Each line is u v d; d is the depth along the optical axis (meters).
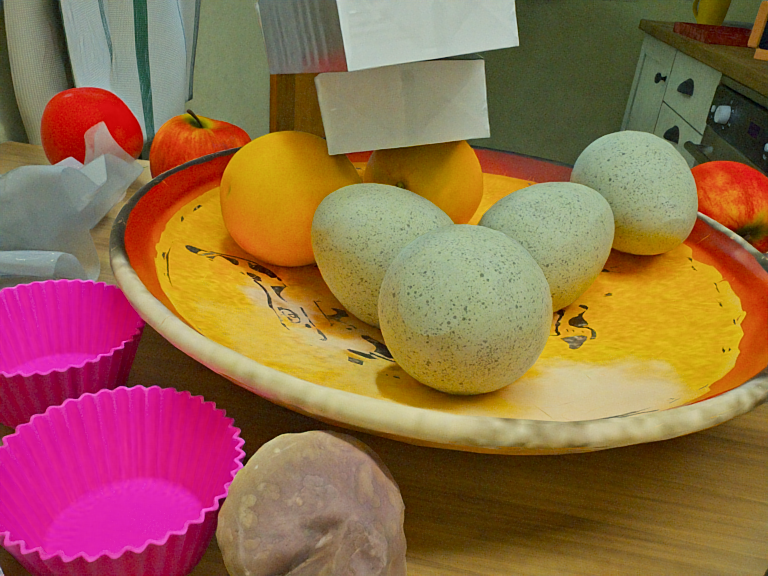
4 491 0.183
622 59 2.923
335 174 0.299
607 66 2.945
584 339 0.290
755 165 1.372
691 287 0.318
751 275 0.303
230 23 0.970
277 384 0.190
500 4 0.253
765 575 0.171
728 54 1.612
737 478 0.251
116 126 0.424
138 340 0.252
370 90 0.287
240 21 1.008
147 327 0.308
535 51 2.963
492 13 0.253
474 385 0.214
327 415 0.186
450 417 0.181
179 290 0.267
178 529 0.205
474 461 0.246
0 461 0.185
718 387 0.227
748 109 1.437
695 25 2.063
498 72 3.026
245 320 0.263
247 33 1.045
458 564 0.205
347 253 0.255
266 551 0.164
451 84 0.285
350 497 0.175
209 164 0.366
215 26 0.918
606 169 0.329
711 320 0.289
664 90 2.128
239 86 1.045
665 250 0.325
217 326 0.248
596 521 0.225
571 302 0.306
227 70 0.985
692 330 0.284
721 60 1.581
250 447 0.242
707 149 1.620
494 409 0.221
